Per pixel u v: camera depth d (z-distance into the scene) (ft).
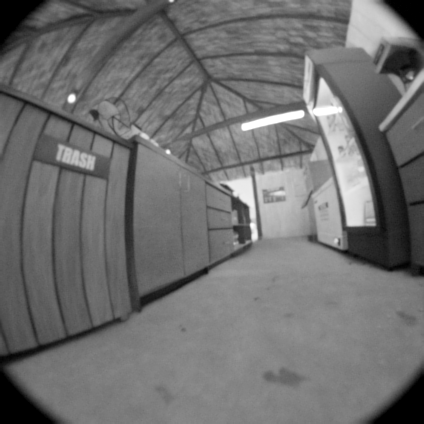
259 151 15.167
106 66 5.763
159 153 2.716
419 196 1.054
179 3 3.757
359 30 1.528
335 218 4.464
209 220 4.448
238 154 15.979
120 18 3.698
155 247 2.376
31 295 0.658
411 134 0.978
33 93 3.778
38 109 0.778
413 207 1.200
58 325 0.783
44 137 0.901
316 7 2.098
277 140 13.679
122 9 3.232
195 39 6.468
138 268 1.978
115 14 3.240
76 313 1.006
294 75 6.572
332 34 2.910
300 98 8.187
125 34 2.806
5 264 0.515
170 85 9.516
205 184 4.514
